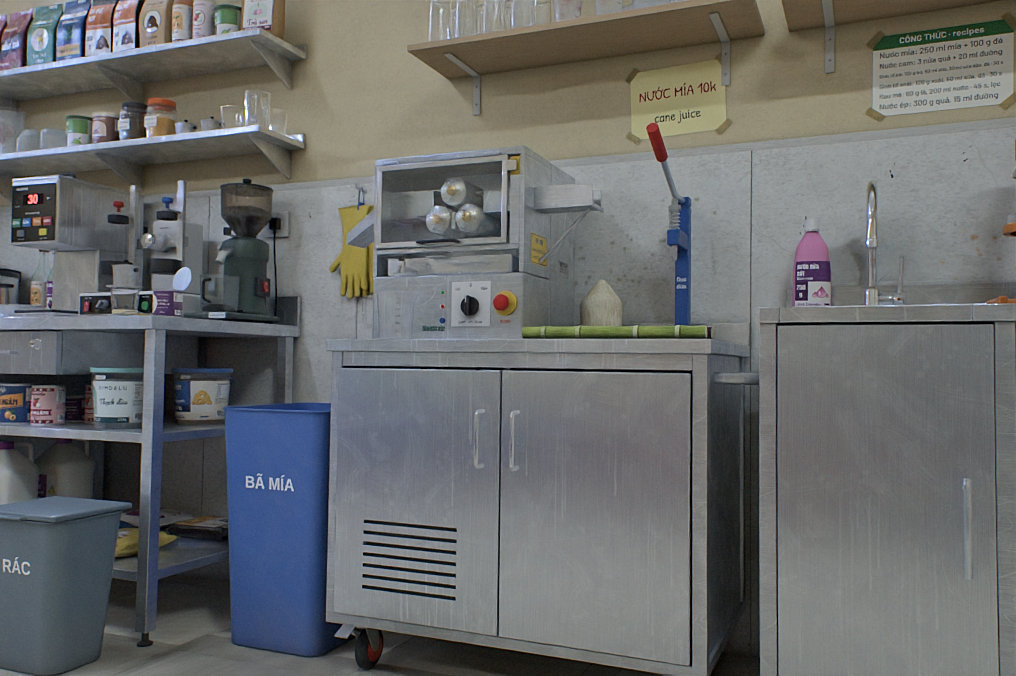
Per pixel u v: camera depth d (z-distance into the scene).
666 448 1.702
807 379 1.596
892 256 2.095
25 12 3.193
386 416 1.960
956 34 2.069
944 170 2.058
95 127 2.955
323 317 2.750
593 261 2.396
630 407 1.734
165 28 2.888
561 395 1.794
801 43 2.210
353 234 2.273
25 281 3.293
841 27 2.173
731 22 2.162
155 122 2.848
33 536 2.002
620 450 1.739
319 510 2.134
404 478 1.936
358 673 2.036
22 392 2.525
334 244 2.744
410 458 1.931
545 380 1.809
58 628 2.009
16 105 3.358
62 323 2.339
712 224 2.270
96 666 2.076
